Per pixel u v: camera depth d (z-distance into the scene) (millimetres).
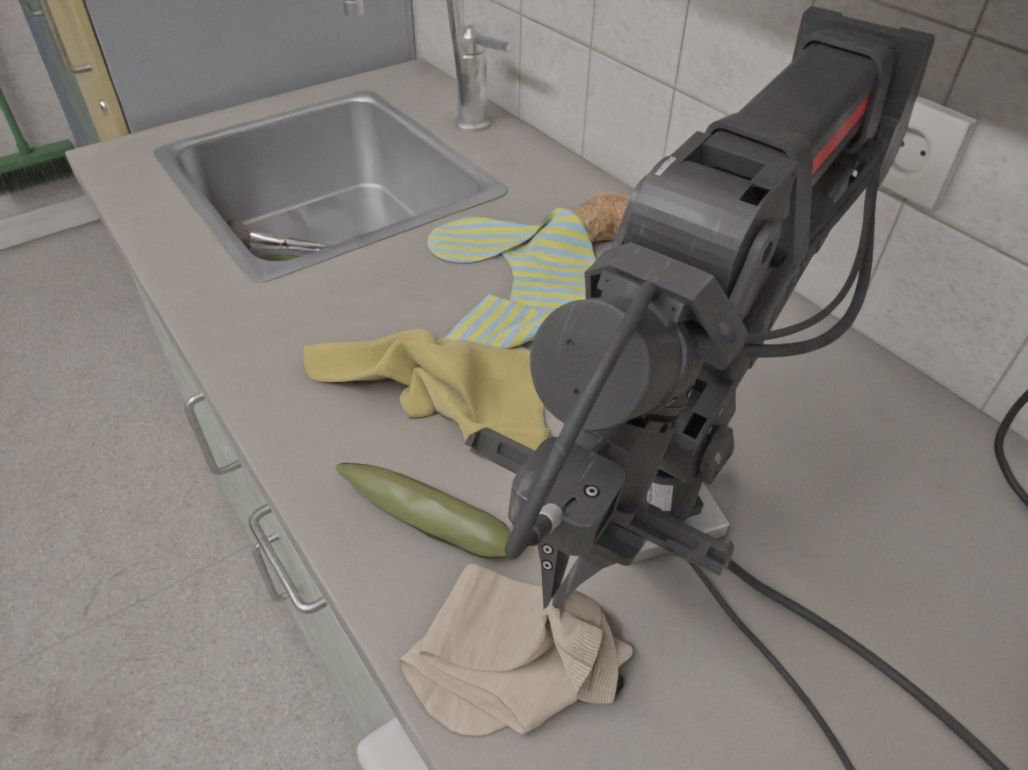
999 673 521
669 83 855
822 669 523
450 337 763
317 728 1372
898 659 528
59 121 2343
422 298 817
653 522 442
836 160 530
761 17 722
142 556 1628
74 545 1646
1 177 2275
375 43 1261
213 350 755
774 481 642
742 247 363
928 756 481
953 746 485
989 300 652
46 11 992
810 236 435
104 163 1029
